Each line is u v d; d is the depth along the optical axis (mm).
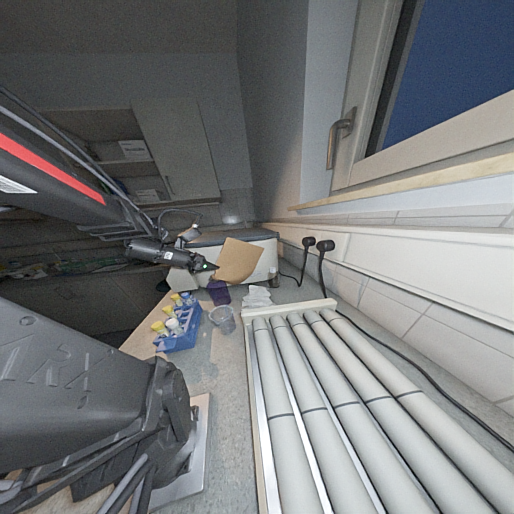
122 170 948
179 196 929
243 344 279
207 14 675
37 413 55
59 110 689
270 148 662
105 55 784
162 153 802
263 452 123
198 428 162
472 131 191
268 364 170
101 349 90
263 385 154
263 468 116
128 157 876
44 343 65
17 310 60
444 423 112
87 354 80
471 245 126
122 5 622
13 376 52
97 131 854
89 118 753
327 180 484
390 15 251
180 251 289
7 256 1215
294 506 86
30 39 697
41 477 77
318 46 324
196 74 865
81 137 891
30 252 1225
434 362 214
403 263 181
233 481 133
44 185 97
